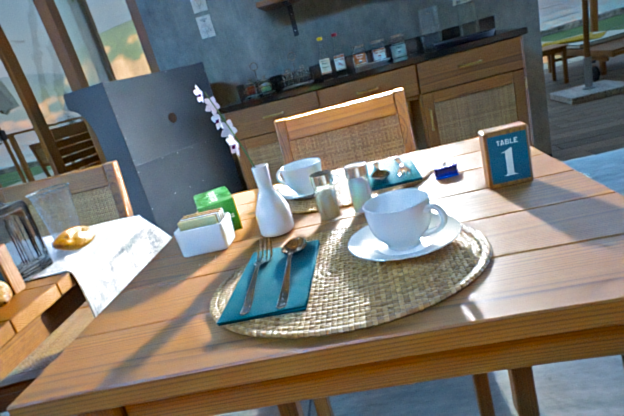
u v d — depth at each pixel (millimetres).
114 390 519
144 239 1262
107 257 1061
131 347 588
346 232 754
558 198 687
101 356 587
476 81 2341
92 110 2315
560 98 4739
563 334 510
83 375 555
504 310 467
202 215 844
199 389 511
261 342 522
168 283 756
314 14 2780
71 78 3029
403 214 584
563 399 1318
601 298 450
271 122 2476
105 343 616
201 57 2904
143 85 2341
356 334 490
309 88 2397
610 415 1245
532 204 690
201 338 564
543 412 1293
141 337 606
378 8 2746
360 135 1480
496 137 759
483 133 763
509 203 714
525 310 460
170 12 2836
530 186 758
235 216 919
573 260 523
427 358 532
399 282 557
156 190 2386
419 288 533
